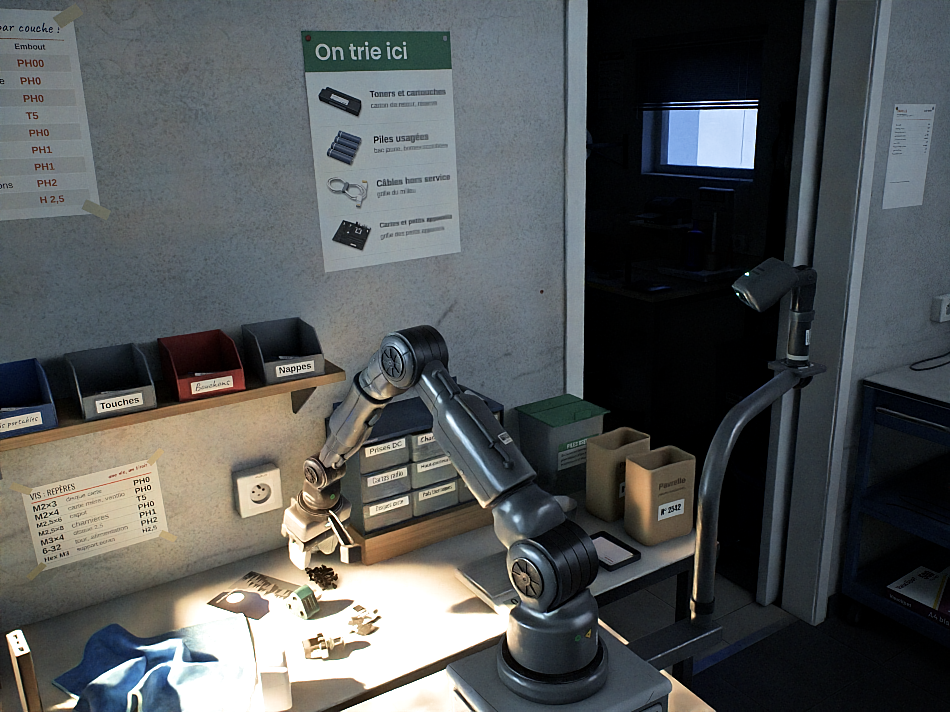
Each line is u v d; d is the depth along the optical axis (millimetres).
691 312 4467
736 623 2795
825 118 2440
